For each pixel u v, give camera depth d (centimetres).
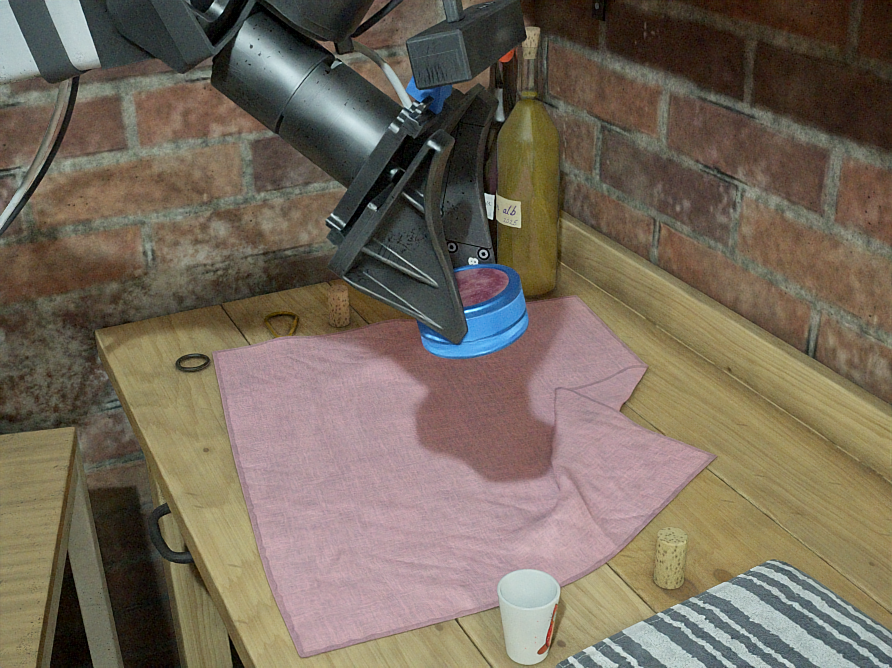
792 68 103.5
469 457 105.6
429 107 62.4
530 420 111.3
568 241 143.6
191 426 111.7
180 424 112.0
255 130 132.9
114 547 147.2
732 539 93.8
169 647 157.8
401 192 60.3
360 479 102.6
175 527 136.9
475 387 117.4
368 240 62.1
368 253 62.0
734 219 116.3
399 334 128.5
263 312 134.9
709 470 103.5
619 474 102.5
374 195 64.4
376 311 134.6
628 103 128.7
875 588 87.7
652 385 117.4
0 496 99.5
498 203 133.5
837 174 101.6
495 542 93.7
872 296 100.8
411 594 88.0
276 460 105.7
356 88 63.3
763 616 83.2
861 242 100.7
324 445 107.9
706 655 79.7
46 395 134.6
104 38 62.6
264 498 100.2
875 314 101.0
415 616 85.9
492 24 60.1
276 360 123.6
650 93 124.5
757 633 81.6
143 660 156.6
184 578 140.5
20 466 103.8
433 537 94.6
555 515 93.7
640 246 132.8
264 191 136.5
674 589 88.3
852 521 95.6
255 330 130.6
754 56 108.0
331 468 104.3
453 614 86.0
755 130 110.2
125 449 142.2
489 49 59.1
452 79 56.1
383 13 64.2
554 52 140.8
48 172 124.2
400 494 100.4
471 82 143.0
